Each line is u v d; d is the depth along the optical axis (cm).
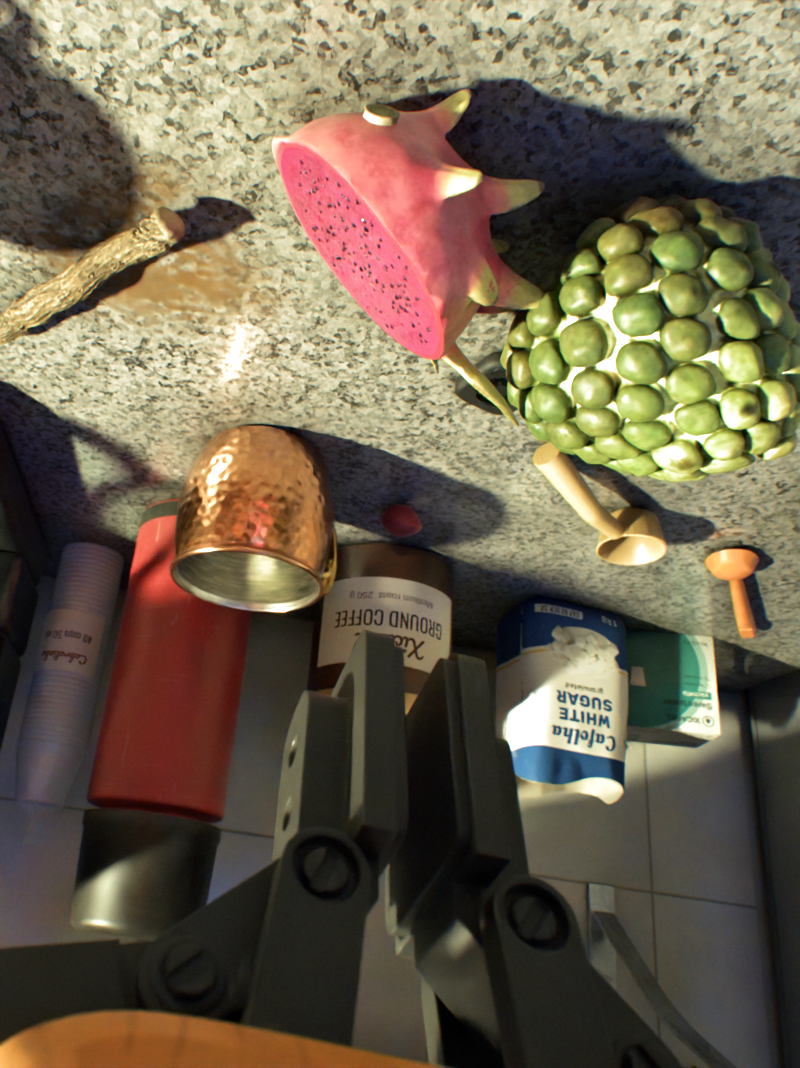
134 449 56.2
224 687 57.6
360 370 45.8
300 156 29.1
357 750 12.9
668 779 81.0
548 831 77.4
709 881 78.0
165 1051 7.8
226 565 56.5
